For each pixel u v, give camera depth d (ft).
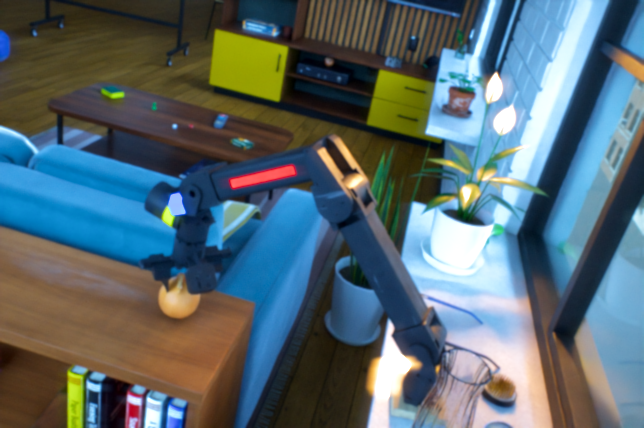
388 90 14.880
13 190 4.430
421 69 15.258
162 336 3.624
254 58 15.302
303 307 8.122
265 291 4.947
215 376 3.475
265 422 6.211
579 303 3.560
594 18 4.508
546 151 4.986
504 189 5.197
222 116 10.165
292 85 16.545
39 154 4.775
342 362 7.295
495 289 4.400
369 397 6.843
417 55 15.699
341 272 7.650
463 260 4.466
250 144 9.249
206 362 3.497
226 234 6.616
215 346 3.637
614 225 3.323
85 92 10.082
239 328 3.835
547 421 3.233
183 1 17.552
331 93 16.717
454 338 3.751
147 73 16.551
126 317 3.715
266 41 15.082
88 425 3.765
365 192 2.914
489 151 6.661
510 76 6.628
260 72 15.418
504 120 3.992
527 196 5.178
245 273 5.080
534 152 5.011
